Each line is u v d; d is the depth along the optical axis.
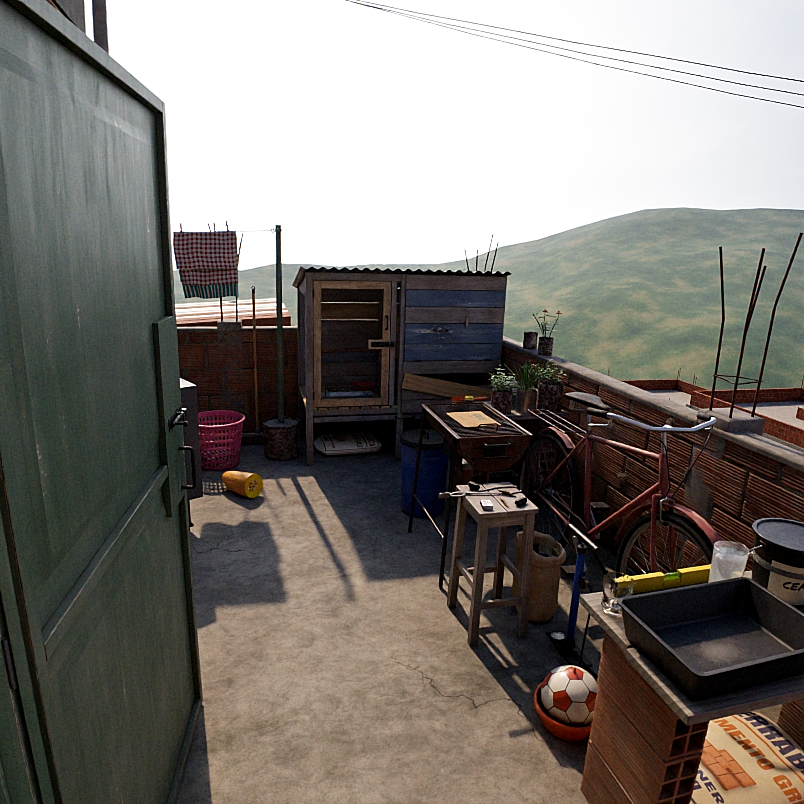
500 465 2.871
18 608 0.870
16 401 0.890
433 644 2.538
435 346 4.499
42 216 0.954
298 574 3.040
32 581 0.894
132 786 1.379
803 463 2.145
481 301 4.498
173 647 1.799
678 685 1.371
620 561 2.633
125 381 1.378
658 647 1.419
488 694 2.256
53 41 0.987
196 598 2.797
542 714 2.044
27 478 0.923
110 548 1.236
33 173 0.920
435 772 1.903
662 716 1.468
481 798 1.814
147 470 1.575
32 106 0.909
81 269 1.118
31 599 0.889
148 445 1.563
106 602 1.251
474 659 2.452
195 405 3.280
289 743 1.996
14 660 0.891
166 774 1.683
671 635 1.570
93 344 1.181
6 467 0.823
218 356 4.922
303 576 3.024
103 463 1.236
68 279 1.060
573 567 2.801
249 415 5.113
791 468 2.193
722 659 1.477
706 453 2.622
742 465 2.423
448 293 4.419
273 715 2.115
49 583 0.995
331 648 2.489
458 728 2.088
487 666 2.412
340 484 4.193
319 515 3.708
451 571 2.756
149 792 1.512
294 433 4.588
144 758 1.480
